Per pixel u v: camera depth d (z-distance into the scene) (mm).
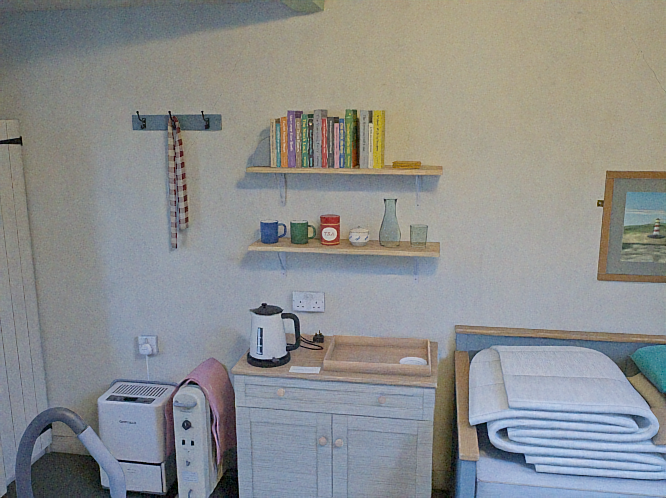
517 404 2002
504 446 2035
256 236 2876
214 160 2835
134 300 3048
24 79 2908
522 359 2348
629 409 1944
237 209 2864
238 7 2676
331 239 2663
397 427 2457
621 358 2655
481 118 2605
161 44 2766
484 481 2006
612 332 2696
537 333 2679
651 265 2600
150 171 2897
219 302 2975
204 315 3002
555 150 2582
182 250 2952
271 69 2707
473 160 2645
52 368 3208
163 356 3085
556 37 2492
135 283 3028
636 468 1973
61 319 3139
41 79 2894
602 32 2460
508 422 2018
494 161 2631
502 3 2500
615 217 2585
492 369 2373
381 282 2822
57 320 3144
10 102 2944
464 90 2593
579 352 2381
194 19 2719
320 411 2499
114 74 2830
